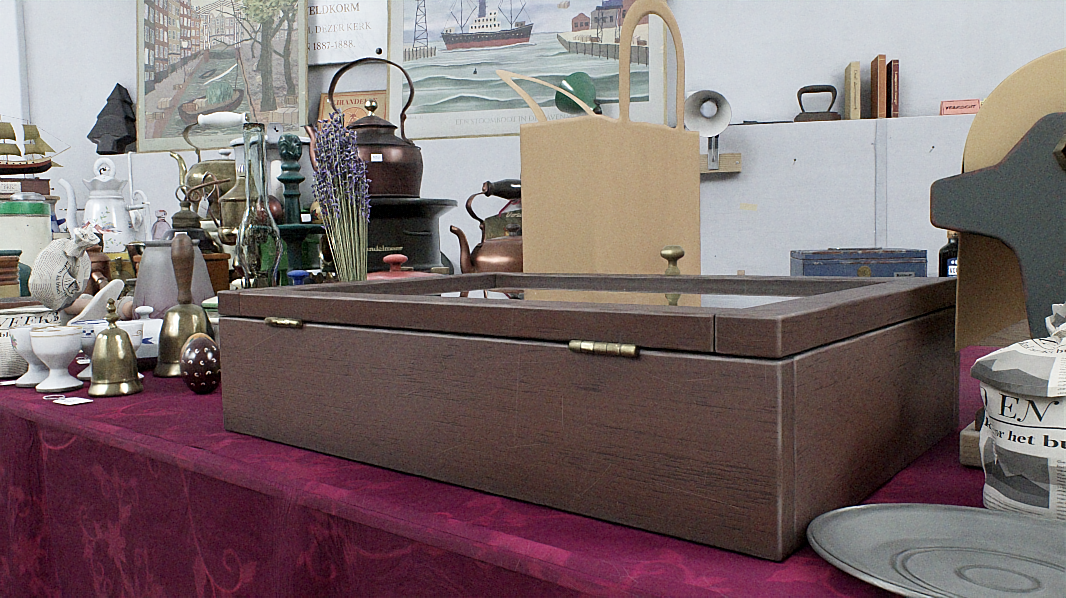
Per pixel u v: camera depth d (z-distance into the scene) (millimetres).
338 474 532
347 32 2782
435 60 2689
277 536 526
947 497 459
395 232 1453
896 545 384
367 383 543
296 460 568
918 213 2387
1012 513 393
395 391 526
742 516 380
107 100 2936
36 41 3044
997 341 1890
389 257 943
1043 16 2394
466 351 484
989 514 395
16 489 807
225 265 1607
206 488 588
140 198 2873
